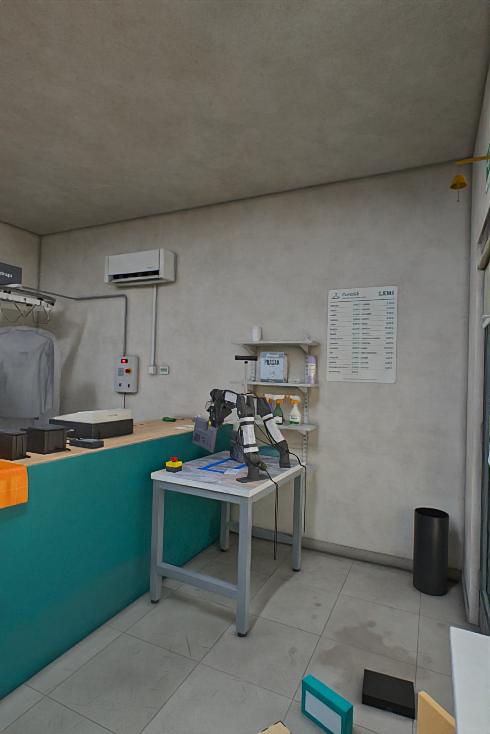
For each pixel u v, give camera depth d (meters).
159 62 1.930
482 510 2.126
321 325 3.085
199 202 3.496
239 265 3.406
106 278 3.805
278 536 2.766
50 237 4.434
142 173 3.015
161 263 3.528
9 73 2.032
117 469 2.150
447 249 2.721
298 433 3.143
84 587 1.960
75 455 1.911
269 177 3.018
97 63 1.948
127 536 2.232
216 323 3.489
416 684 1.734
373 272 2.928
